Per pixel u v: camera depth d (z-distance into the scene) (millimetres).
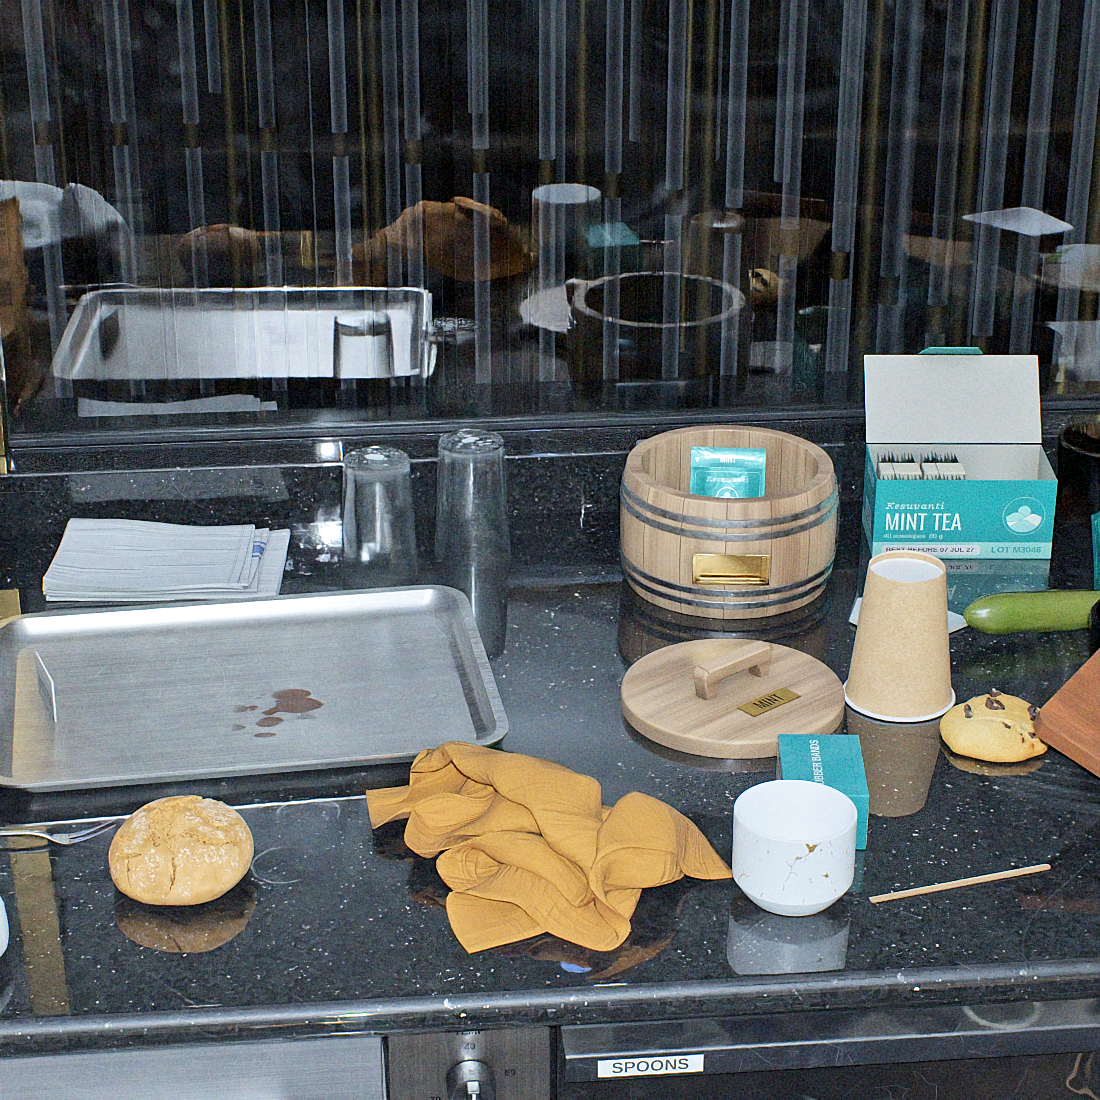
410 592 2138
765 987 1644
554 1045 1691
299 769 1889
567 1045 1654
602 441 2339
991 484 2215
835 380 2486
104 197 5401
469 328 5420
